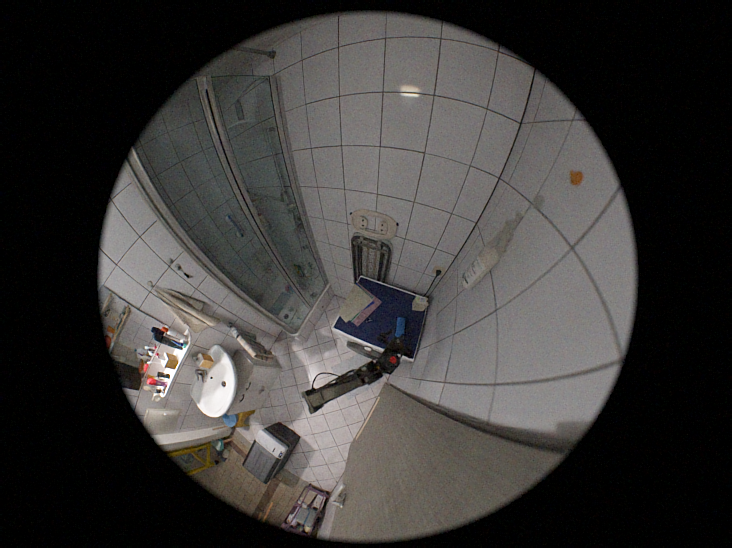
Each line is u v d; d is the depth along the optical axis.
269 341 1.479
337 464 0.753
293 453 0.772
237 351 0.987
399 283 1.240
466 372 0.321
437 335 0.679
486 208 0.497
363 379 0.417
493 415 0.151
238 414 0.806
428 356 0.669
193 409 0.433
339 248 1.191
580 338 0.065
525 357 0.158
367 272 1.267
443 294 0.833
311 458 0.767
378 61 0.183
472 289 0.491
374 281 1.178
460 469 0.097
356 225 0.908
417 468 0.175
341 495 0.236
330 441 0.930
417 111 0.326
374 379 0.414
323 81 0.278
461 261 0.697
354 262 1.176
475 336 0.362
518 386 0.140
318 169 0.685
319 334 1.695
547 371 0.100
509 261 0.302
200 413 0.485
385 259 1.054
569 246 0.112
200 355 0.596
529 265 0.220
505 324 0.254
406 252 0.944
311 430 0.989
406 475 0.175
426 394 0.474
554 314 0.127
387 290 1.129
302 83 0.283
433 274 0.993
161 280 0.347
